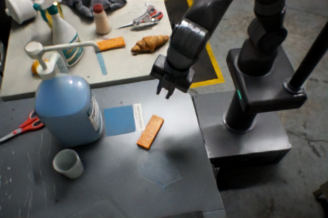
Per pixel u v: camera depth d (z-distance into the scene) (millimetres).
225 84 2195
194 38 563
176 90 957
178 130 871
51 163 822
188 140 852
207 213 734
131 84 977
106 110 918
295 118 2011
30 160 829
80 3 1151
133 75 999
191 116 898
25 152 844
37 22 1165
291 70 1196
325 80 2189
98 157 828
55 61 702
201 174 792
